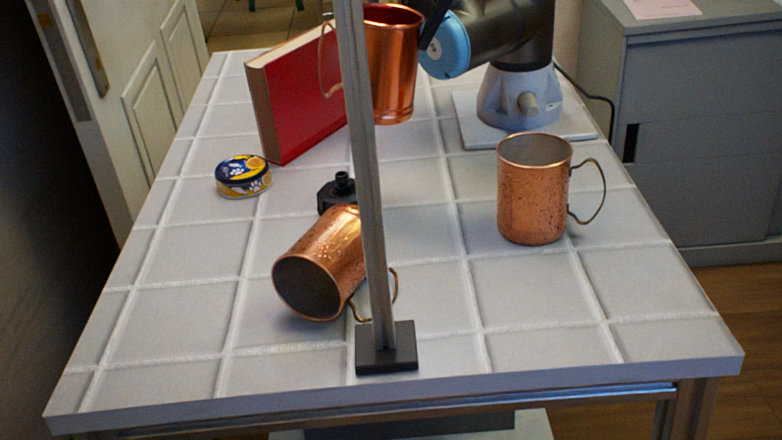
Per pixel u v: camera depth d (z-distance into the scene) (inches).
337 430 52.90
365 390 26.25
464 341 27.49
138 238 35.06
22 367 50.89
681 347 26.53
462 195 36.22
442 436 53.73
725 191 76.94
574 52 82.70
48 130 57.31
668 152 73.95
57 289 56.49
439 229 33.86
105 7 49.92
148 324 29.71
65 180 59.31
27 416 51.13
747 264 82.12
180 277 32.20
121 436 27.60
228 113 46.44
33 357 52.37
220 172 37.80
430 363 26.66
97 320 30.18
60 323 56.56
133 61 54.37
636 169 74.90
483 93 41.51
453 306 29.22
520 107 40.45
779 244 80.81
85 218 62.29
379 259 24.44
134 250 34.23
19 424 50.10
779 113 72.09
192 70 71.61
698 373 26.53
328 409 27.28
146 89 56.13
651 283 29.58
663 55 68.06
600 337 27.20
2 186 50.22
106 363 28.01
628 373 26.39
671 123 72.10
